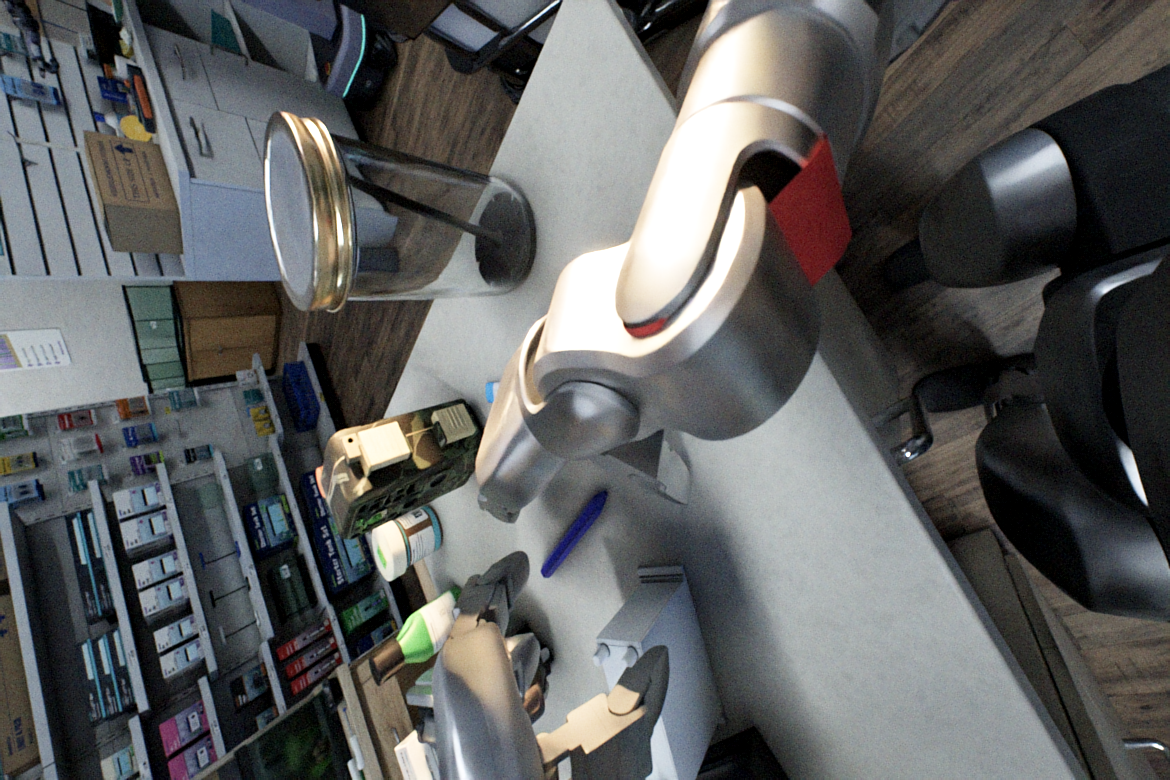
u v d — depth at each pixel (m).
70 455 2.433
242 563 2.663
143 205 1.492
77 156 1.691
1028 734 0.186
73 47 1.858
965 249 0.338
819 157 0.102
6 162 1.523
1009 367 0.759
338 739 1.334
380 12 0.901
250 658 2.601
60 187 1.608
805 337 0.106
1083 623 0.765
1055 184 0.270
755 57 0.109
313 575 2.740
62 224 1.552
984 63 0.730
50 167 1.604
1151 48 0.618
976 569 0.754
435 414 0.390
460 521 0.506
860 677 0.229
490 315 0.397
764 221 0.095
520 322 0.369
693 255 0.098
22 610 1.948
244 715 2.488
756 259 0.092
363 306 2.674
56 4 2.484
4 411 3.518
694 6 1.033
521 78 1.257
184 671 2.278
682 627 0.279
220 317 3.561
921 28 0.136
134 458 2.559
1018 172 0.284
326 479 0.354
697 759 0.258
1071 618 0.774
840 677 0.236
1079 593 0.308
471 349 0.428
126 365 3.843
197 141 1.523
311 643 2.660
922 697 0.211
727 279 0.093
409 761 0.428
